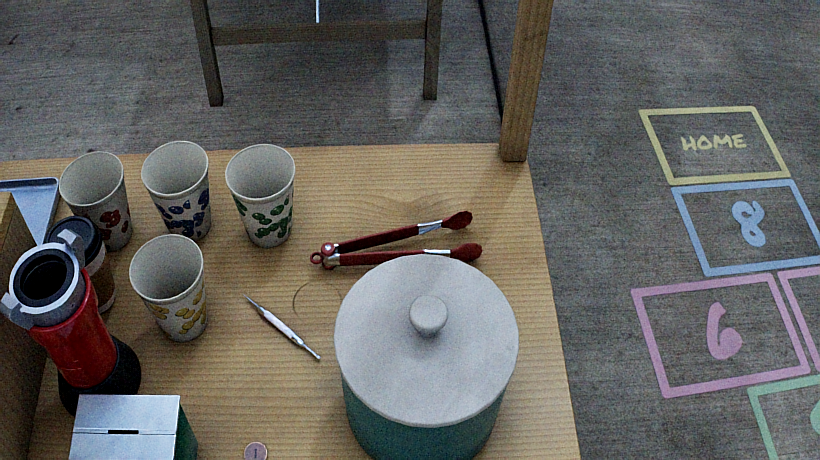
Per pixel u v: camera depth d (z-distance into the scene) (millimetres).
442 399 640
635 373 1688
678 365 1701
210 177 956
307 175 961
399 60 2308
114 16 2445
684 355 1717
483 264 884
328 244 859
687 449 1576
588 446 1583
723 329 1759
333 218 920
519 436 758
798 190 2035
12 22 2443
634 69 2319
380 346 666
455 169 971
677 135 2149
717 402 1643
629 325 1764
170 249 791
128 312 834
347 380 652
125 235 880
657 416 1624
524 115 921
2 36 2396
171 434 654
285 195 831
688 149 2117
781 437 1588
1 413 674
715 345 1731
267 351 811
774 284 1838
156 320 783
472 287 708
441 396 641
